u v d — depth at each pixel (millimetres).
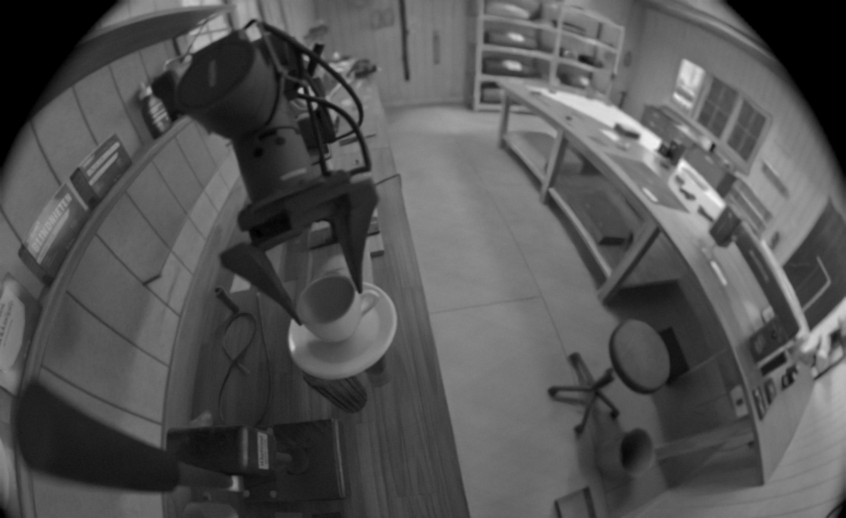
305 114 1373
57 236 108
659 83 2095
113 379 312
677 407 1309
